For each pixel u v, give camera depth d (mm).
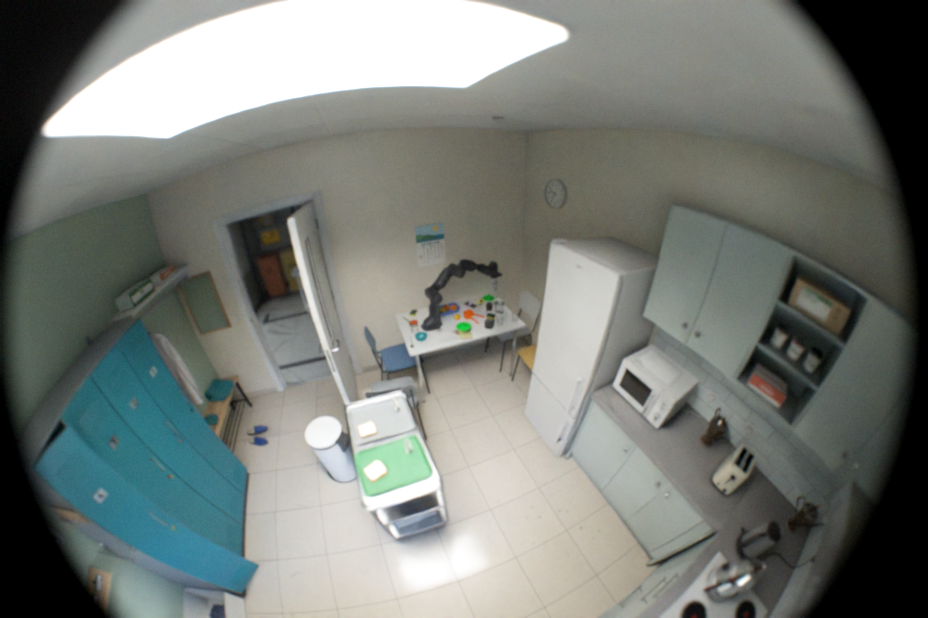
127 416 748
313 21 286
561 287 1763
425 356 3525
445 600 1239
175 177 1371
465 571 1430
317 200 2188
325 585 1240
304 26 294
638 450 1392
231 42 245
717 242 952
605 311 1428
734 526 719
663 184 1402
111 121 213
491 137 2476
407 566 1455
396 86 887
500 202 2883
